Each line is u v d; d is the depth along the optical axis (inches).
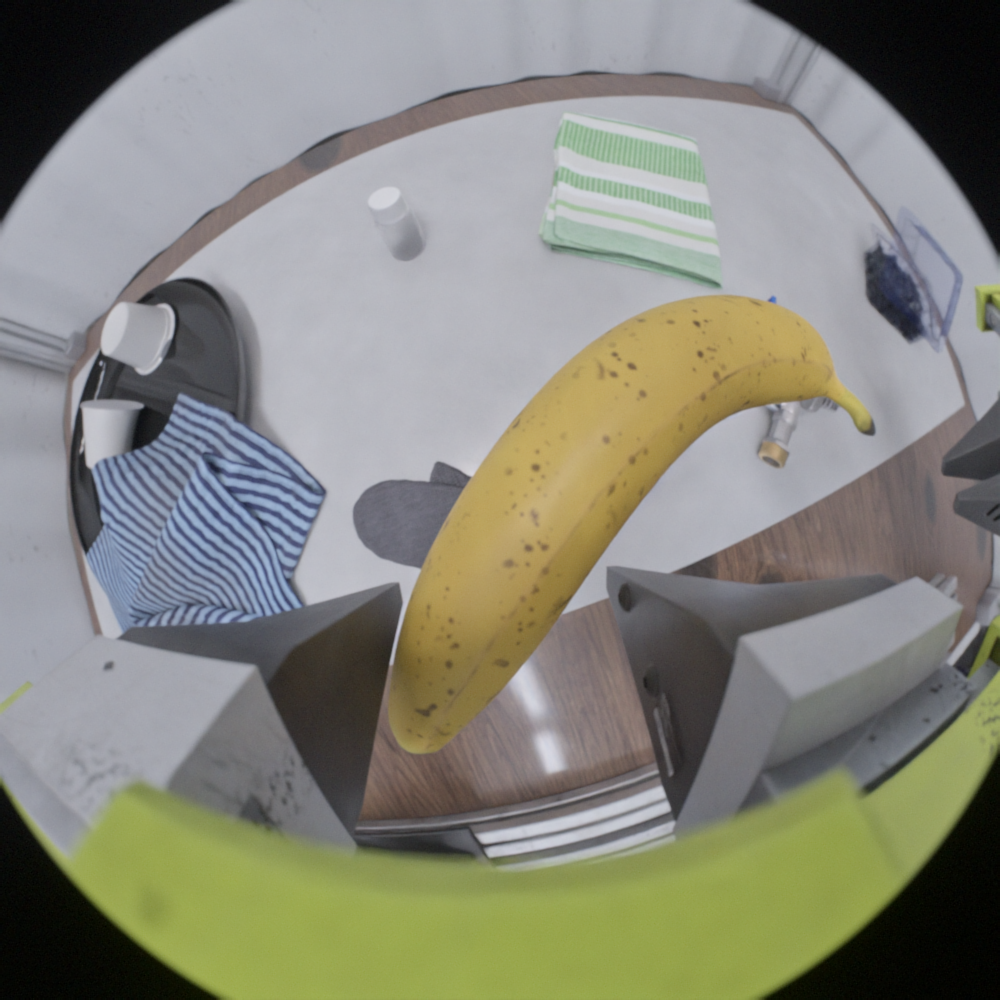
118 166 7.18
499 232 12.73
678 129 11.93
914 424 10.79
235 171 12.80
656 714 2.29
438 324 12.90
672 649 2.11
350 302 13.24
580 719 12.36
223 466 11.94
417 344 12.96
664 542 12.15
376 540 12.87
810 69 6.44
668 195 11.64
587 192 11.97
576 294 12.46
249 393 13.62
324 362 13.29
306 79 9.19
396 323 13.04
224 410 12.83
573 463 2.87
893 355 10.91
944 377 10.33
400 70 10.47
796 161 11.19
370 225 13.24
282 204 13.76
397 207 10.11
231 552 12.90
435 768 12.83
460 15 7.58
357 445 13.12
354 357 13.18
